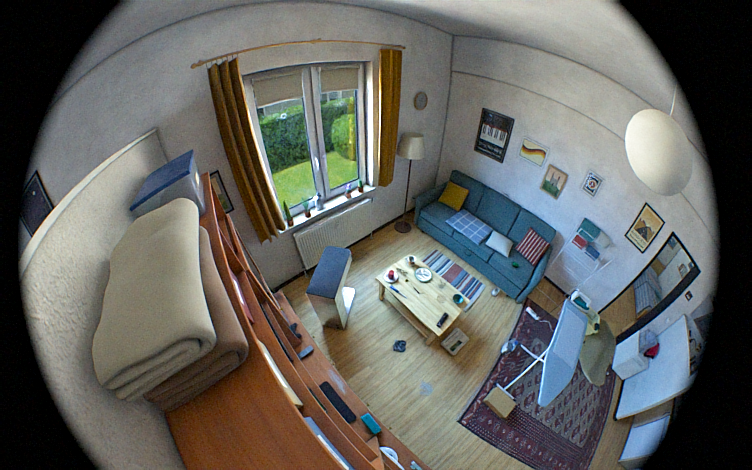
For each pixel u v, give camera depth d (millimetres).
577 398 1290
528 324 2102
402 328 2294
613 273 1548
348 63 1575
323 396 751
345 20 1123
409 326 2308
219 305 319
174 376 204
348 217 2654
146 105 637
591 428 895
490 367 1877
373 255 3055
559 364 1047
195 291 241
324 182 2334
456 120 2710
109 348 112
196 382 238
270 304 1140
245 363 321
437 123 2788
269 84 1273
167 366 173
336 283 1838
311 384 786
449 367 1940
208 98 968
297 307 2475
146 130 743
